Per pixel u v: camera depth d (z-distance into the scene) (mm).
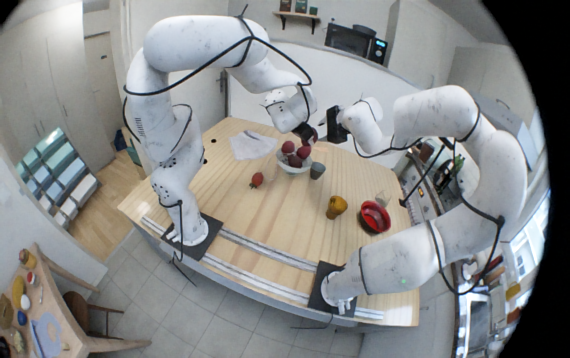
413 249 146
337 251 604
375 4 574
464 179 671
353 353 720
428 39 411
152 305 941
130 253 1199
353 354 714
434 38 366
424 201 745
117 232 1314
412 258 143
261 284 484
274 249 574
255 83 309
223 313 986
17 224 284
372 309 423
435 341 216
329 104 1020
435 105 131
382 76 713
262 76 296
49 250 511
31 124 663
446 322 228
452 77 527
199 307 997
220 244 605
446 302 298
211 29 155
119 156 2160
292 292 468
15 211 274
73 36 612
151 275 1106
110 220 1390
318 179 903
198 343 806
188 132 353
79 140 1412
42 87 616
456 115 100
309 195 812
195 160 423
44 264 405
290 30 1125
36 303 201
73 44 685
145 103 230
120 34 523
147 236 896
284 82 322
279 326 936
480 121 78
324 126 1145
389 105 809
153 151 299
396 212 764
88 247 1130
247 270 543
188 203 435
